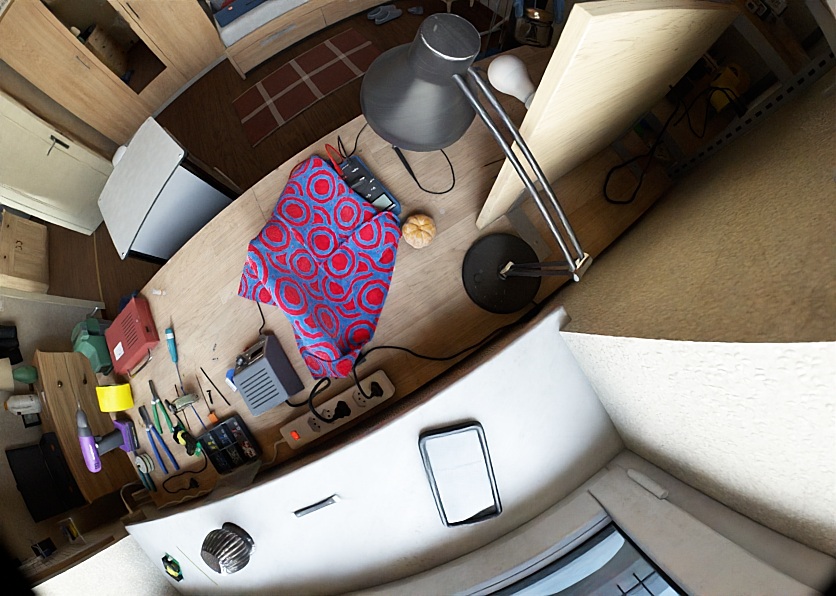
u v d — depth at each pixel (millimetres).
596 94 253
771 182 181
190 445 485
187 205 807
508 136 658
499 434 364
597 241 610
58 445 384
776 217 140
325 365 515
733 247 183
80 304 1153
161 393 535
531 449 358
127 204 646
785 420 67
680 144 594
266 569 297
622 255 501
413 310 584
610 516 244
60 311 925
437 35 179
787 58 186
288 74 1751
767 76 493
